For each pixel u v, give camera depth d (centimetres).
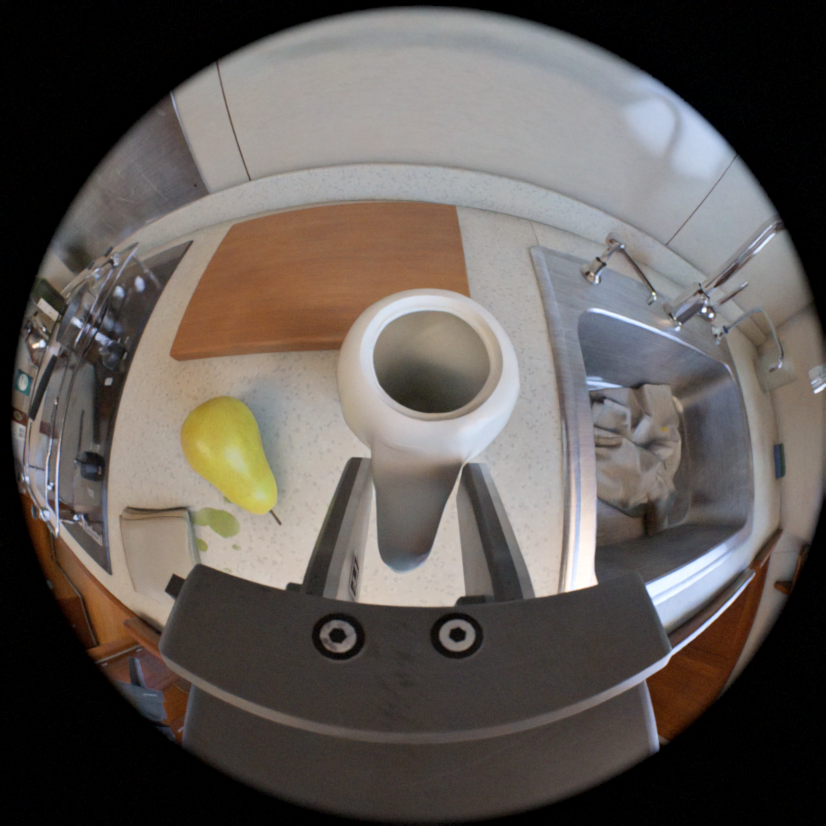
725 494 28.8
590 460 21.6
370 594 17.8
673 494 38.1
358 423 10.1
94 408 18.2
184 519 16.5
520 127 17.7
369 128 19.4
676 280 32.3
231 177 21.9
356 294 22.5
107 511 15.7
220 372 21.7
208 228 28.2
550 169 22.8
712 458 34.1
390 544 8.1
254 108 12.1
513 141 20.0
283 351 22.2
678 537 29.5
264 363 22.2
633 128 11.2
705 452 36.3
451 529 19.7
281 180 24.2
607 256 24.0
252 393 21.4
